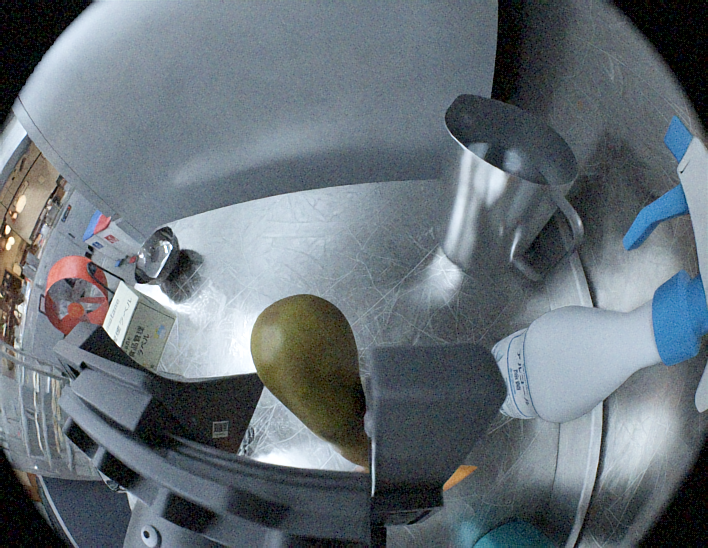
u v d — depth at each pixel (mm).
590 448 112
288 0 120
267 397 239
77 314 1054
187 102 217
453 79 208
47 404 886
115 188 322
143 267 319
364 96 245
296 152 327
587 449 115
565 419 101
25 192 1802
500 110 169
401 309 253
